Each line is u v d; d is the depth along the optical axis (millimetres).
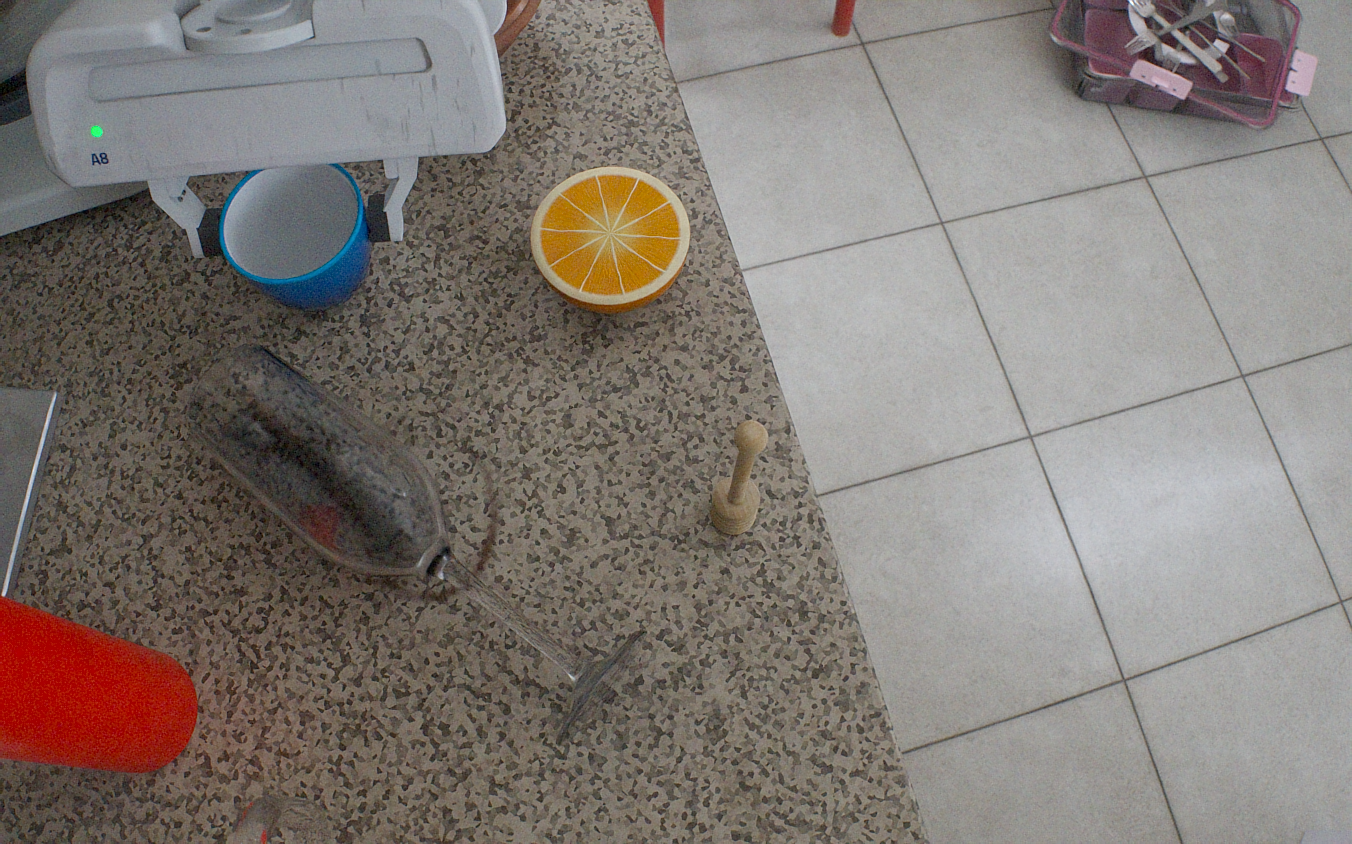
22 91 512
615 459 489
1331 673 1326
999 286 1523
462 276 522
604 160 544
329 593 468
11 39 448
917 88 1644
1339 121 1632
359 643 460
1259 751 1294
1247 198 1578
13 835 429
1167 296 1518
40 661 328
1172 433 1445
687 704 451
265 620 464
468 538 476
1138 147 1608
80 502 483
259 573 471
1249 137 1618
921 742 1307
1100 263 1537
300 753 444
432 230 531
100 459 490
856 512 1410
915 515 1408
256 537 477
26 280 524
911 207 1569
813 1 1705
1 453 482
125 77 405
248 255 488
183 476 487
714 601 466
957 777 1292
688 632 462
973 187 1581
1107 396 1464
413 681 455
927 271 1532
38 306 519
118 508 482
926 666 1340
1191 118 1629
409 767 442
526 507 481
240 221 481
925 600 1369
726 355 506
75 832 430
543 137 549
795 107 1631
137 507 482
